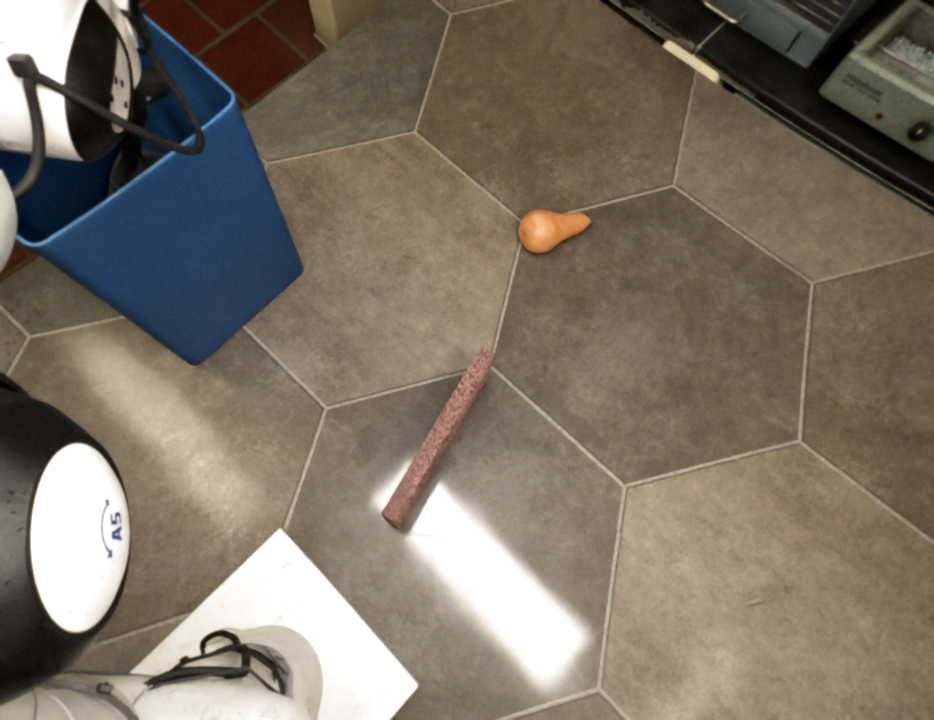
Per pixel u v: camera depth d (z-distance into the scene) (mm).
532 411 937
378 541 874
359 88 1132
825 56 1193
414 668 824
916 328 983
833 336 978
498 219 1047
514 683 819
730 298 999
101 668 827
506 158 1086
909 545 881
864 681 828
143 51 631
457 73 1144
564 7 1191
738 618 847
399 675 808
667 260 1021
